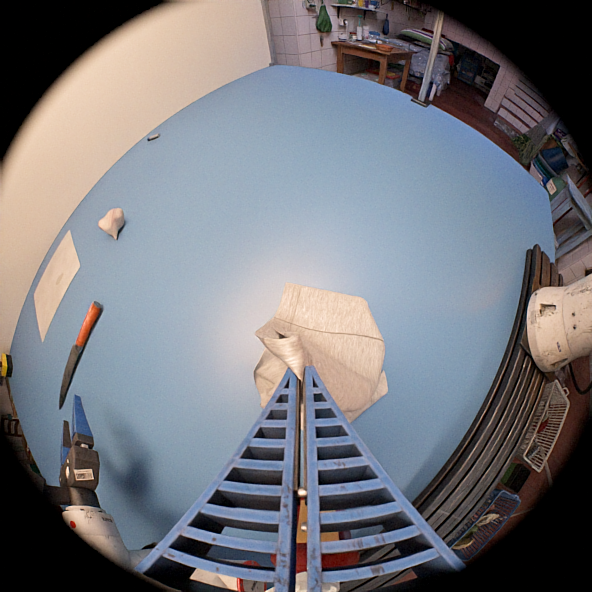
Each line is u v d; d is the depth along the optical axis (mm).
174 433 264
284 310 303
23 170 208
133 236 381
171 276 340
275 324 250
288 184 375
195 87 528
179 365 295
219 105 528
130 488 228
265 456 60
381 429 247
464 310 282
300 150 405
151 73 359
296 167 388
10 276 306
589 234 483
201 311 317
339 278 314
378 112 448
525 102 1135
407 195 351
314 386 90
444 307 287
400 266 312
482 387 242
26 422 259
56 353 320
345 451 58
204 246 351
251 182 385
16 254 309
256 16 368
